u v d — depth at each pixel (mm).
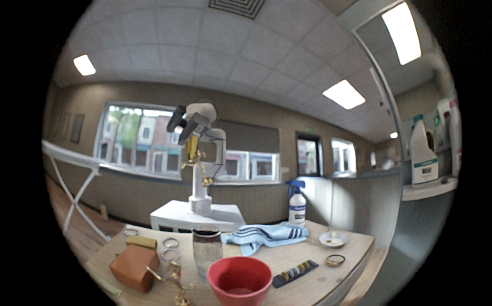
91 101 1140
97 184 1053
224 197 2088
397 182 792
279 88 2357
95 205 898
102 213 894
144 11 580
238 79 2130
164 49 1274
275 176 2653
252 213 2221
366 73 1486
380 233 771
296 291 129
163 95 1977
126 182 1405
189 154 390
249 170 2445
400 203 191
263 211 2317
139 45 1034
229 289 139
